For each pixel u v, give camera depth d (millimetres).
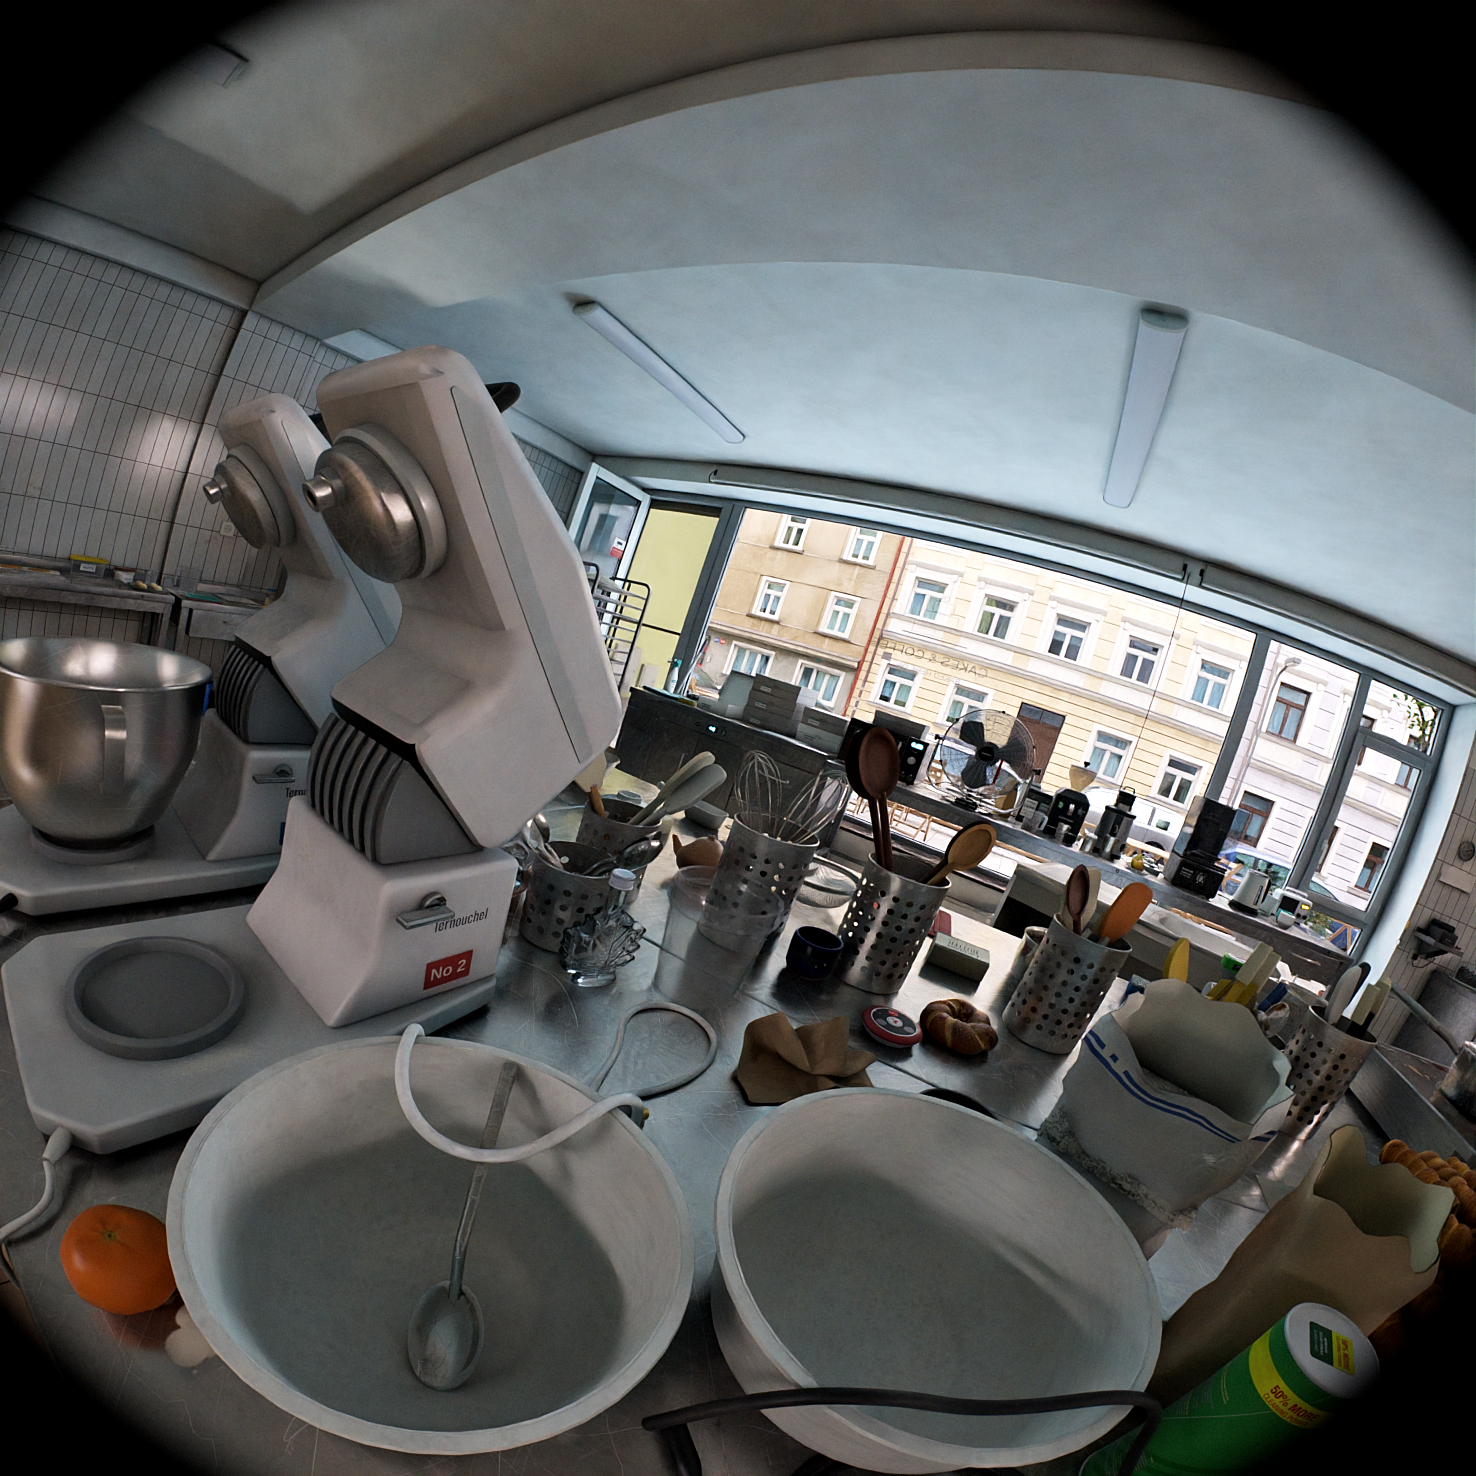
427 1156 307
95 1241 139
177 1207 145
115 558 2218
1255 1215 396
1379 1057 641
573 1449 169
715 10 654
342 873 418
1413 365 713
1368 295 636
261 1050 328
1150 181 699
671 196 1232
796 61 749
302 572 582
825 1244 339
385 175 1328
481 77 890
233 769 537
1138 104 529
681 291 1995
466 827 459
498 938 516
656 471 4530
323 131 1049
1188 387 1499
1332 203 494
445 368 287
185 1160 167
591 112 1012
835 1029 568
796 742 3405
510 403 357
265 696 537
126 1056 259
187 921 413
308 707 576
